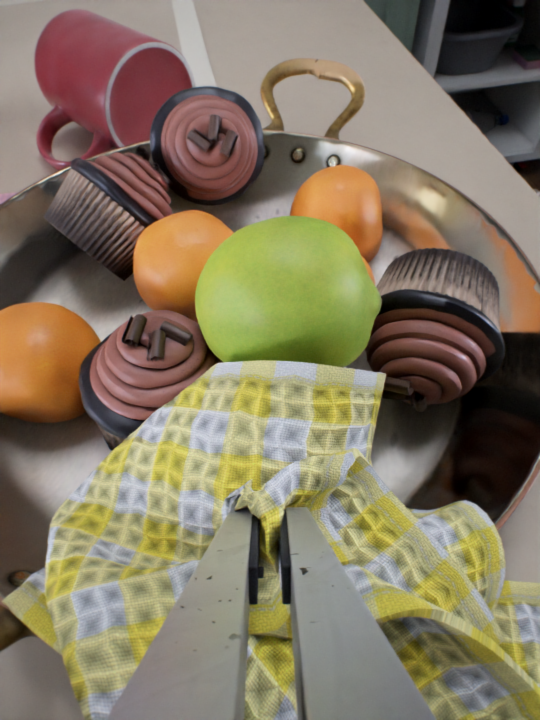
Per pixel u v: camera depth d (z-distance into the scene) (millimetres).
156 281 246
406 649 145
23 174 397
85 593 141
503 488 185
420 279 215
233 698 71
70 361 216
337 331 177
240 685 83
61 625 138
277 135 331
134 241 271
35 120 450
